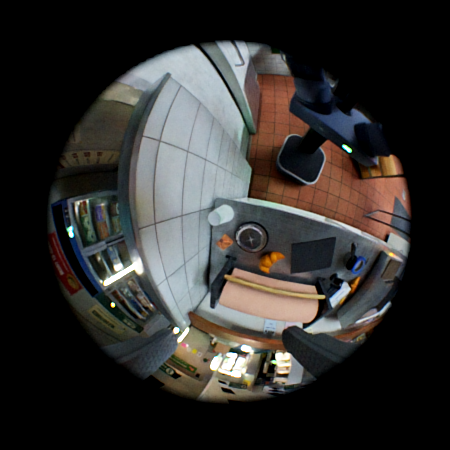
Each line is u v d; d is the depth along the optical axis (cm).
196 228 40.4
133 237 16.2
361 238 23.9
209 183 40.9
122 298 104.5
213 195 46.9
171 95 9.9
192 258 41.9
